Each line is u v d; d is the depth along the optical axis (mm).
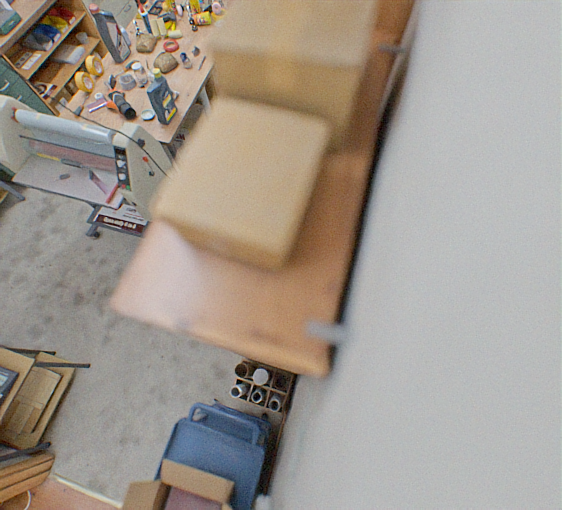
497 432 110
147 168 1746
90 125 1632
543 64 144
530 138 138
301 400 1073
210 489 1046
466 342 146
